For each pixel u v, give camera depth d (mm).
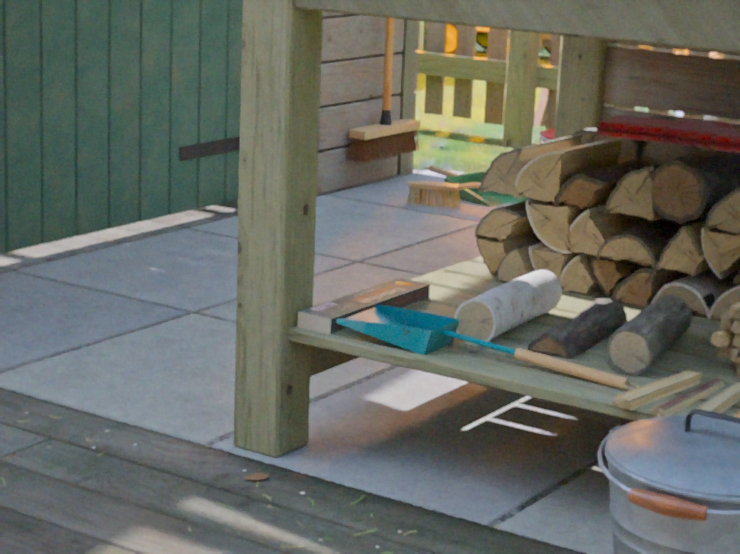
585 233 2820
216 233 4135
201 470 2540
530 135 5603
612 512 1976
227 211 4389
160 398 2862
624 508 1934
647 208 2740
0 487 2441
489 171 2895
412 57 4949
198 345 3180
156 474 2518
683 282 2746
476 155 5392
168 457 2589
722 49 2083
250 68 2487
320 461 2595
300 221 2542
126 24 3940
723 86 3215
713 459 1899
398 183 4872
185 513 2373
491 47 5688
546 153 2829
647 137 2758
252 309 2569
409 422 2793
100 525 2319
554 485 2543
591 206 2917
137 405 2821
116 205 4019
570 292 2853
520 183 2866
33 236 3799
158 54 4054
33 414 2759
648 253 2755
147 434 2687
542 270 2711
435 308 2714
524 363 2433
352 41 4669
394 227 4282
